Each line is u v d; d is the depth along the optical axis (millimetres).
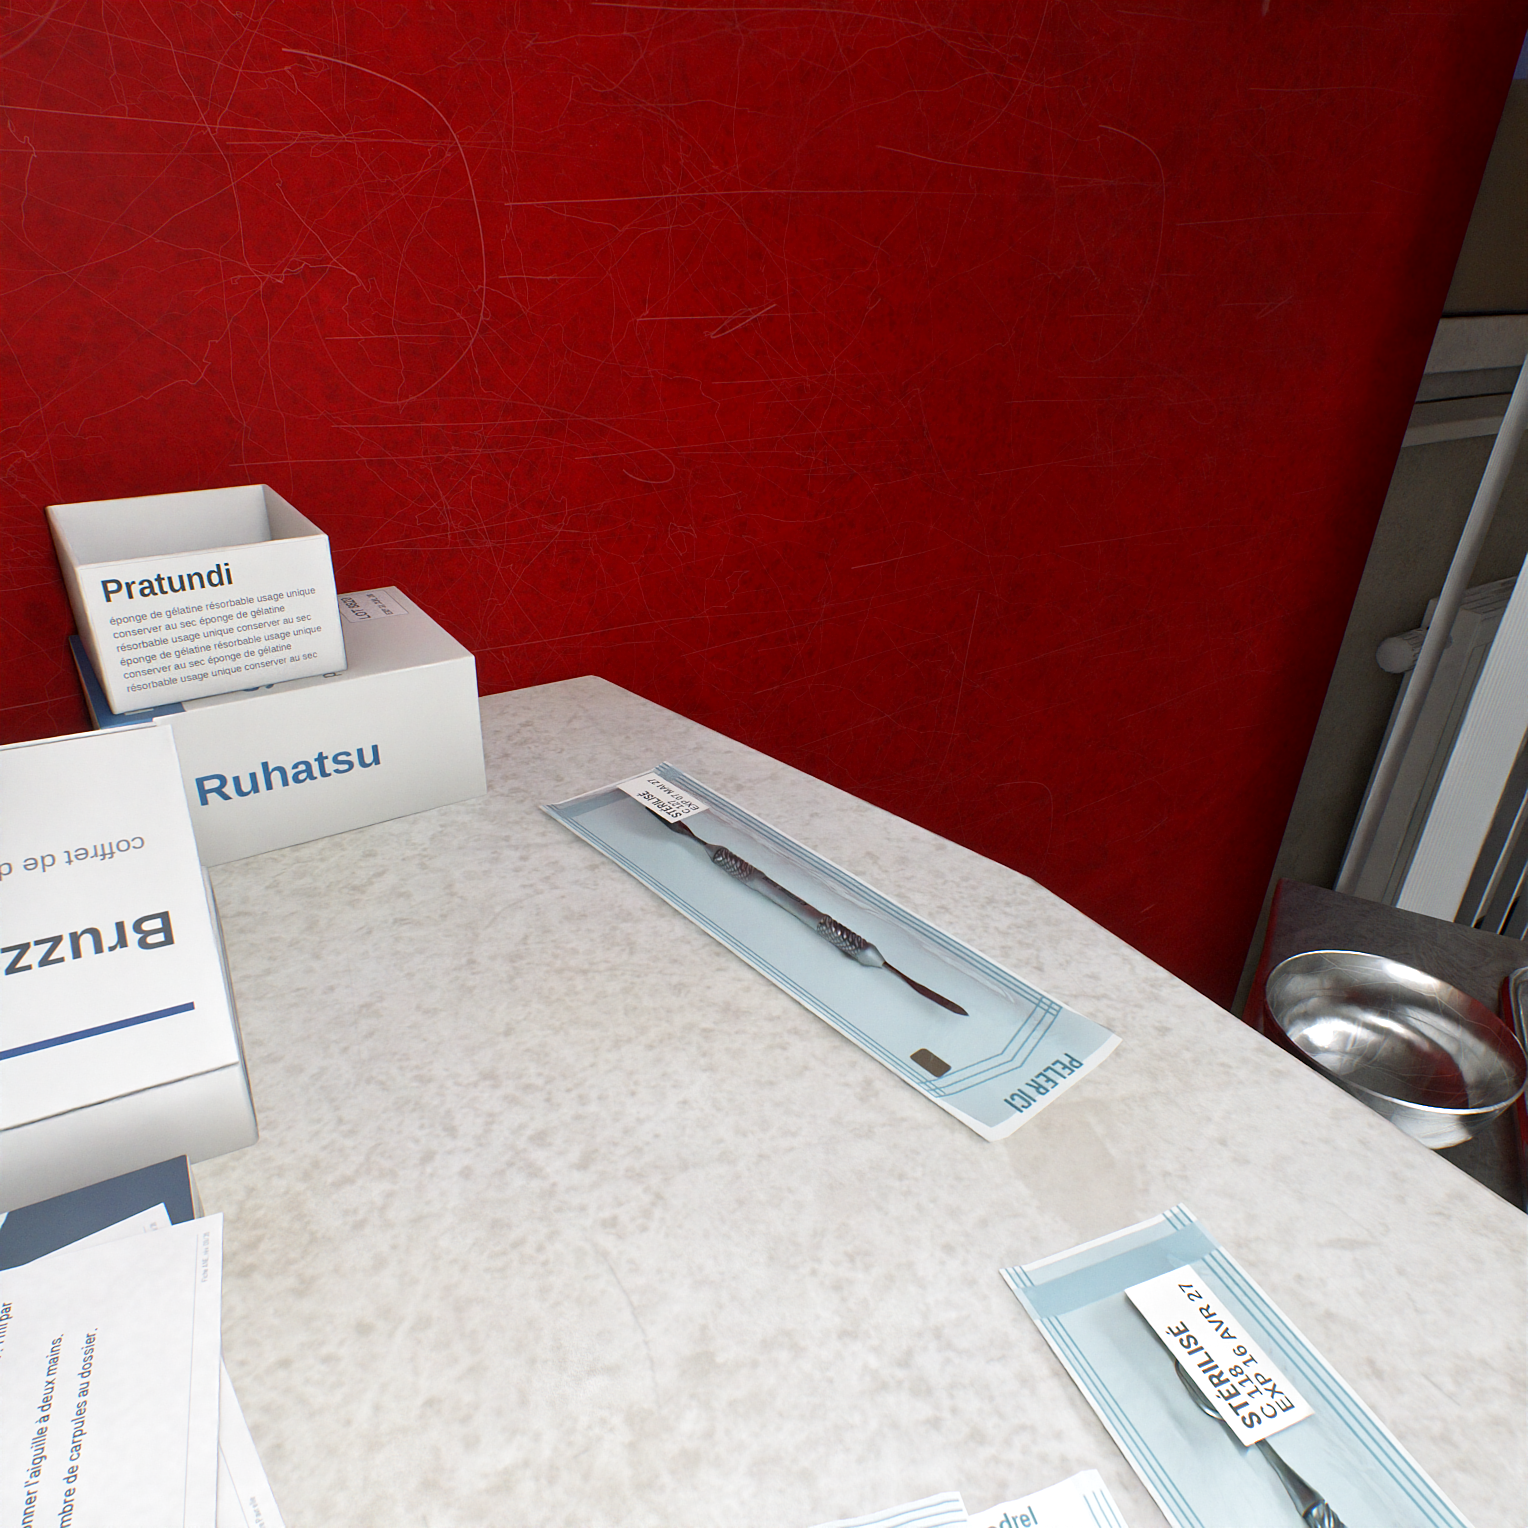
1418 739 1437
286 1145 313
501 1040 354
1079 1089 344
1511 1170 491
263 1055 344
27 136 403
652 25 503
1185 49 674
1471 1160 495
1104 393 759
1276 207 775
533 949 397
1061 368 727
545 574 587
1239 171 741
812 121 563
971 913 427
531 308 526
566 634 609
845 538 688
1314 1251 294
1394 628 1418
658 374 575
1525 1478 243
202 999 302
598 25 491
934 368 671
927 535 724
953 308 660
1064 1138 326
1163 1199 307
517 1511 229
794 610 690
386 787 464
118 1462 212
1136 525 836
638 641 637
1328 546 994
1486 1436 251
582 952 396
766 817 486
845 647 726
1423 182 852
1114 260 713
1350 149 792
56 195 414
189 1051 295
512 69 480
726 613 662
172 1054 293
